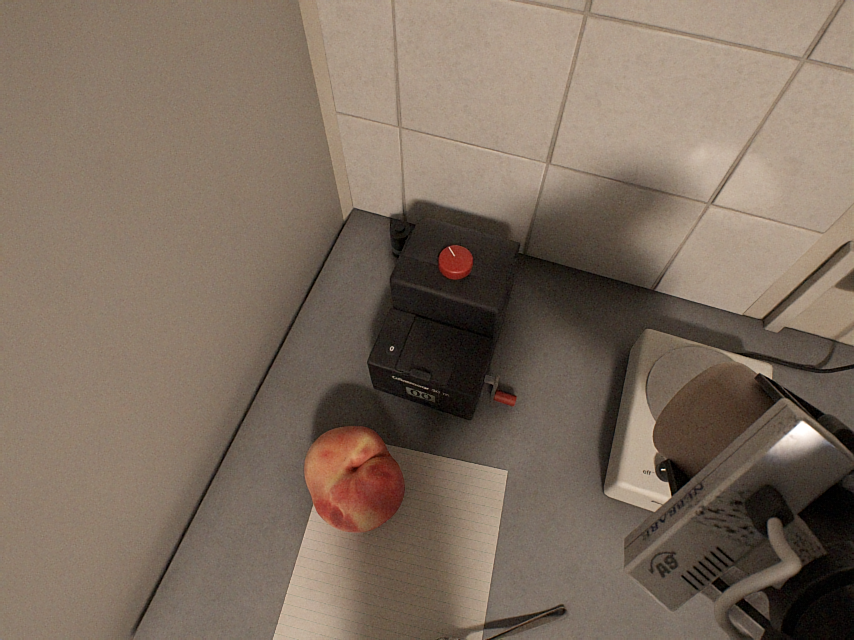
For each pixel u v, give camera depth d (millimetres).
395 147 588
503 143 532
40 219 298
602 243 604
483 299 503
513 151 537
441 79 494
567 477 544
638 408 525
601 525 522
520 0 411
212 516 532
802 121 411
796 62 378
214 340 515
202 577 506
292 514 532
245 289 544
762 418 212
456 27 445
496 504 532
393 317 553
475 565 507
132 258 378
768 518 180
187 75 376
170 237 410
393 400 585
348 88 540
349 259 672
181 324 456
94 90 307
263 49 452
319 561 510
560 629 481
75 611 427
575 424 570
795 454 191
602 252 617
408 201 658
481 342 538
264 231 546
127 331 394
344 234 690
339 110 569
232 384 576
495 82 477
